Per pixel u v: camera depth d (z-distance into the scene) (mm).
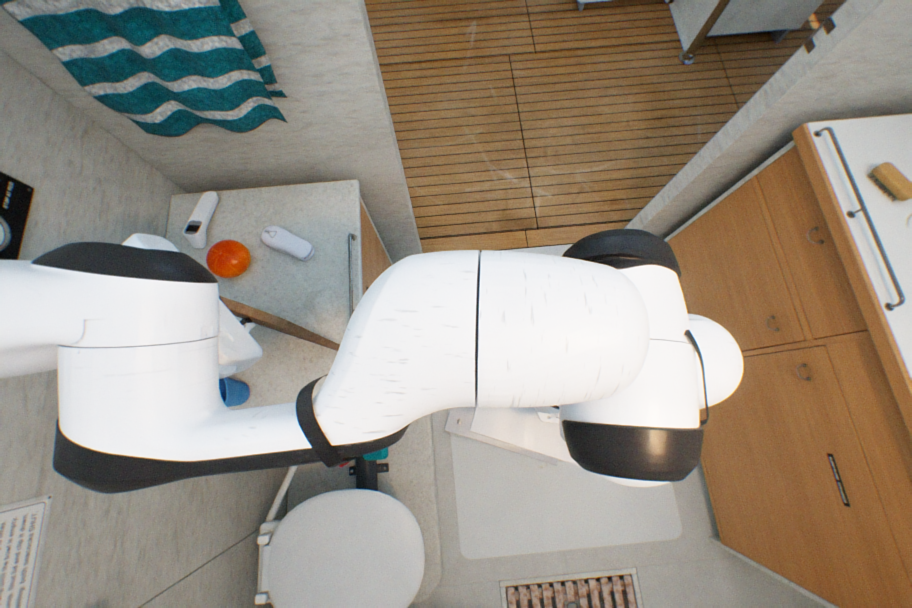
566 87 1975
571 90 1969
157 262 263
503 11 2119
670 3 2121
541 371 211
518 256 236
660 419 264
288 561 992
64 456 246
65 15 469
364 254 981
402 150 1883
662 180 1822
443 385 220
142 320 251
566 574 1390
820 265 901
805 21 2075
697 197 1283
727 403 1253
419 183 1832
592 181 1824
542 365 210
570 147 1877
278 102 734
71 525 625
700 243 1313
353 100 746
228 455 254
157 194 884
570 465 1486
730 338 347
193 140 812
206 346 289
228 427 261
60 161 662
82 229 691
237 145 839
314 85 703
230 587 1018
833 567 938
